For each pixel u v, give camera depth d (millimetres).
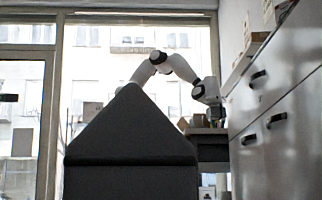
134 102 1196
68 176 1121
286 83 1121
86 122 3742
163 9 4434
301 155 1017
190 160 1161
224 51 4098
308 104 976
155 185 1138
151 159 1149
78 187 1113
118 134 1165
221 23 4250
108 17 4530
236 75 2801
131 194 1124
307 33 984
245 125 1543
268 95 1274
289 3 1254
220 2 4306
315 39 939
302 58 1013
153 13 4352
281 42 1161
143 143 1166
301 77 1019
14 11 4328
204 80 2407
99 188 1119
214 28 4407
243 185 1569
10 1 4247
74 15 4514
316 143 932
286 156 1119
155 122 1187
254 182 1422
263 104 1324
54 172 3909
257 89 1391
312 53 955
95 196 1112
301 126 1017
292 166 1075
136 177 1138
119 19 4533
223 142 2137
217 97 2315
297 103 1043
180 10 4442
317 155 926
